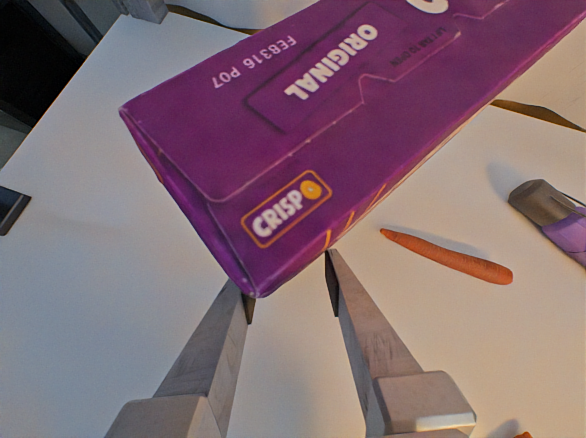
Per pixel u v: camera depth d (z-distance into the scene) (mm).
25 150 327
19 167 320
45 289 280
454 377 268
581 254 280
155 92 58
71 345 265
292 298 285
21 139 1193
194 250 297
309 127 56
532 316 288
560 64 309
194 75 60
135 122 55
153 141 53
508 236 314
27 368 258
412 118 59
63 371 258
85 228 301
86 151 330
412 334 278
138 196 314
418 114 59
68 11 969
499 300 292
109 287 283
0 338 265
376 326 77
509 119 365
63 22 1053
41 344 264
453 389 55
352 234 309
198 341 76
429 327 281
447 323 283
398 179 61
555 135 360
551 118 449
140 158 329
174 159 52
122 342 267
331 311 283
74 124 341
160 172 52
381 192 57
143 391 255
